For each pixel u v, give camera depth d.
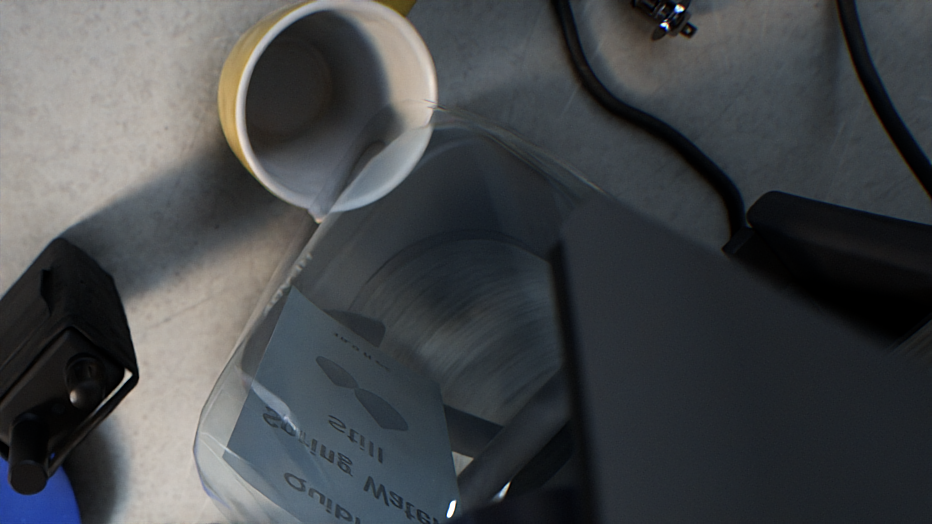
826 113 0.428
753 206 0.224
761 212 0.221
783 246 0.222
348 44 0.364
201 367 0.496
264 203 0.442
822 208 0.204
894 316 0.207
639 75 0.411
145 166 0.427
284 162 0.399
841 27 0.403
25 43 0.388
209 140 0.421
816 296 0.236
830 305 0.233
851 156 0.443
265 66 0.395
